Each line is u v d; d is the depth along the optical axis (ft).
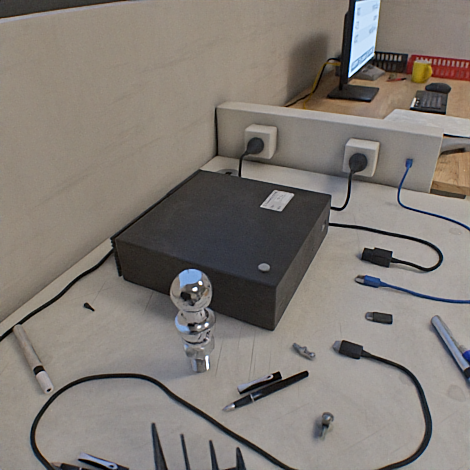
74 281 2.294
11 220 2.001
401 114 4.743
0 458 1.437
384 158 3.138
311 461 1.420
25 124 1.946
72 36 2.065
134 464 1.427
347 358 1.807
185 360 1.830
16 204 2.007
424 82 6.083
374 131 3.068
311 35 5.599
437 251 2.436
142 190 2.943
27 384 1.726
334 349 1.854
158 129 2.945
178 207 2.395
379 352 1.827
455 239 2.559
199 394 1.677
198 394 1.677
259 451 1.443
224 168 3.568
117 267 2.279
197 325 1.586
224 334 1.956
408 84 6.040
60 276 2.363
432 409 1.567
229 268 1.898
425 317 1.997
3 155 1.877
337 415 1.571
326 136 3.267
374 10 5.296
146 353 1.868
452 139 3.711
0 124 1.823
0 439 1.503
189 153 3.410
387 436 1.484
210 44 3.301
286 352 1.851
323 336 1.924
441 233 2.622
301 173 3.440
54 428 1.548
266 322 1.920
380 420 1.542
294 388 1.687
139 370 1.787
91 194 2.482
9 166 1.921
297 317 2.036
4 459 1.435
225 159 3.735
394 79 6.190
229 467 1.413
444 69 6.316
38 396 1.674
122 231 2.222
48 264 2.291
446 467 1.366
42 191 2.138
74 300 2.185
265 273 1.859
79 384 1.727
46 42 1.934
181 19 2.870
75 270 2.409
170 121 3.056
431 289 2.170
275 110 3.447
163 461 1.233
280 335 1.939
